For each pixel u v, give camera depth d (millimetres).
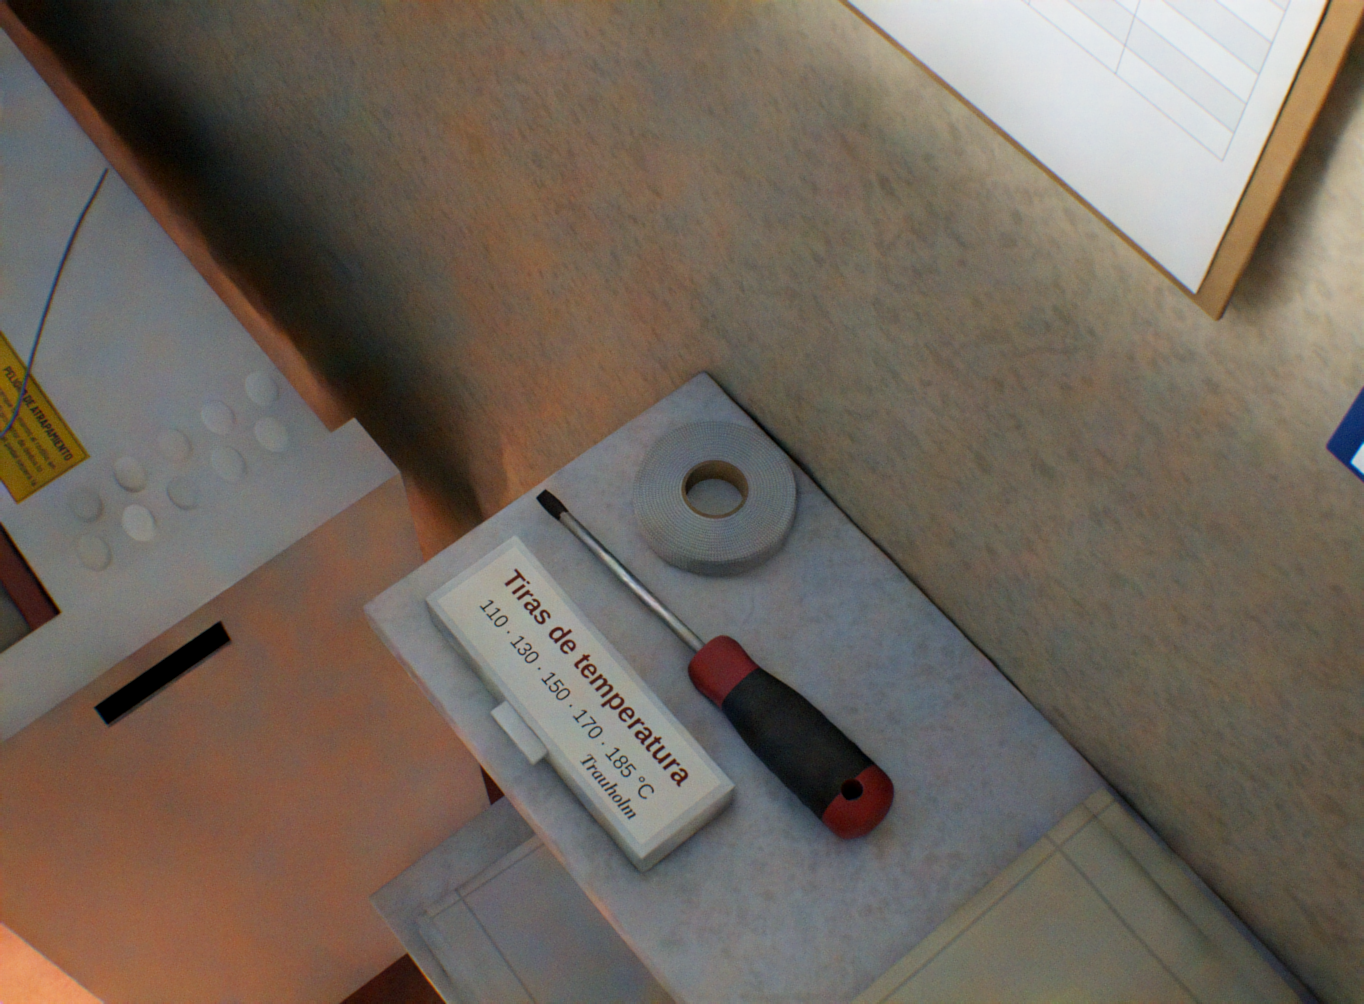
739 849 701
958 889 693
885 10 506
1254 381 486
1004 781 715
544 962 995
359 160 1082
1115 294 518
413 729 1442
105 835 1207
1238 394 496
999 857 699
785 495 767
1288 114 400
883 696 734
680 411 805
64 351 1185
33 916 1220
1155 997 660
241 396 1166
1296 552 516
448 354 1174
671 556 758
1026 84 473
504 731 727
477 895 1015
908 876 695
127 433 1151
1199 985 662
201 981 1530
